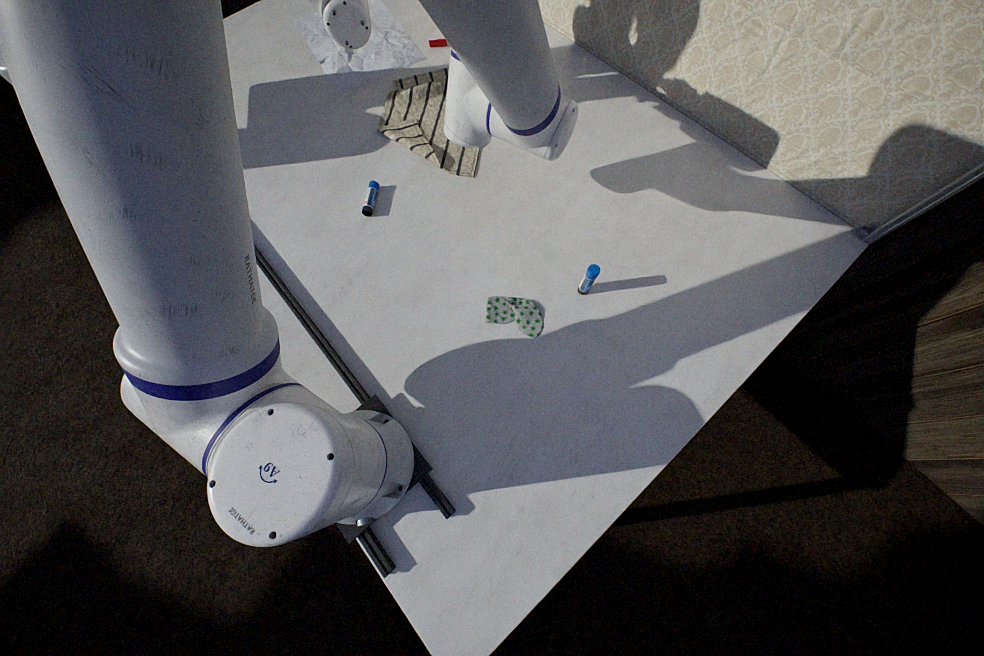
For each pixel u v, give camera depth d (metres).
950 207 0.862
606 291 0.784
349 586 1.362
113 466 1.541
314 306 0.794
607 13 0.939
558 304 0.777
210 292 0.333
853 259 0.791
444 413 0.704
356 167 0.927
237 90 1.041
